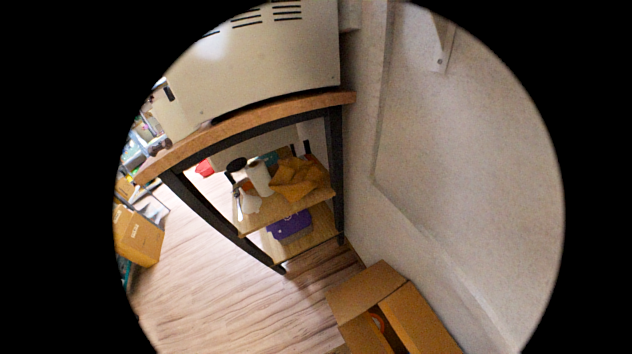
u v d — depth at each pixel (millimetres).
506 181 126
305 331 708
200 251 1009
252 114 226
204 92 155
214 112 188
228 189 1468
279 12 115
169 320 644
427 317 352
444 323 349
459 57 100
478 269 206
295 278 897
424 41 118
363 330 383
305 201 549
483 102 110
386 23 125
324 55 203
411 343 314
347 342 334
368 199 497
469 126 141
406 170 287
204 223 1190
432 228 286
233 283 866
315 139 706
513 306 146
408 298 392
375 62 188
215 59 129
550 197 81
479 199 171
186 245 1042
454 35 84
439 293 335
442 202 238
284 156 1379
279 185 530
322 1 120
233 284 861
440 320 365
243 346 633
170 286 803
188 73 119
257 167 466
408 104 205
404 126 237
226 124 212
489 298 193
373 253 672
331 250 1008
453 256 256
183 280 847
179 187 250
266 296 825
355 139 401
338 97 282
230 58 140
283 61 184
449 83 131
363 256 839
